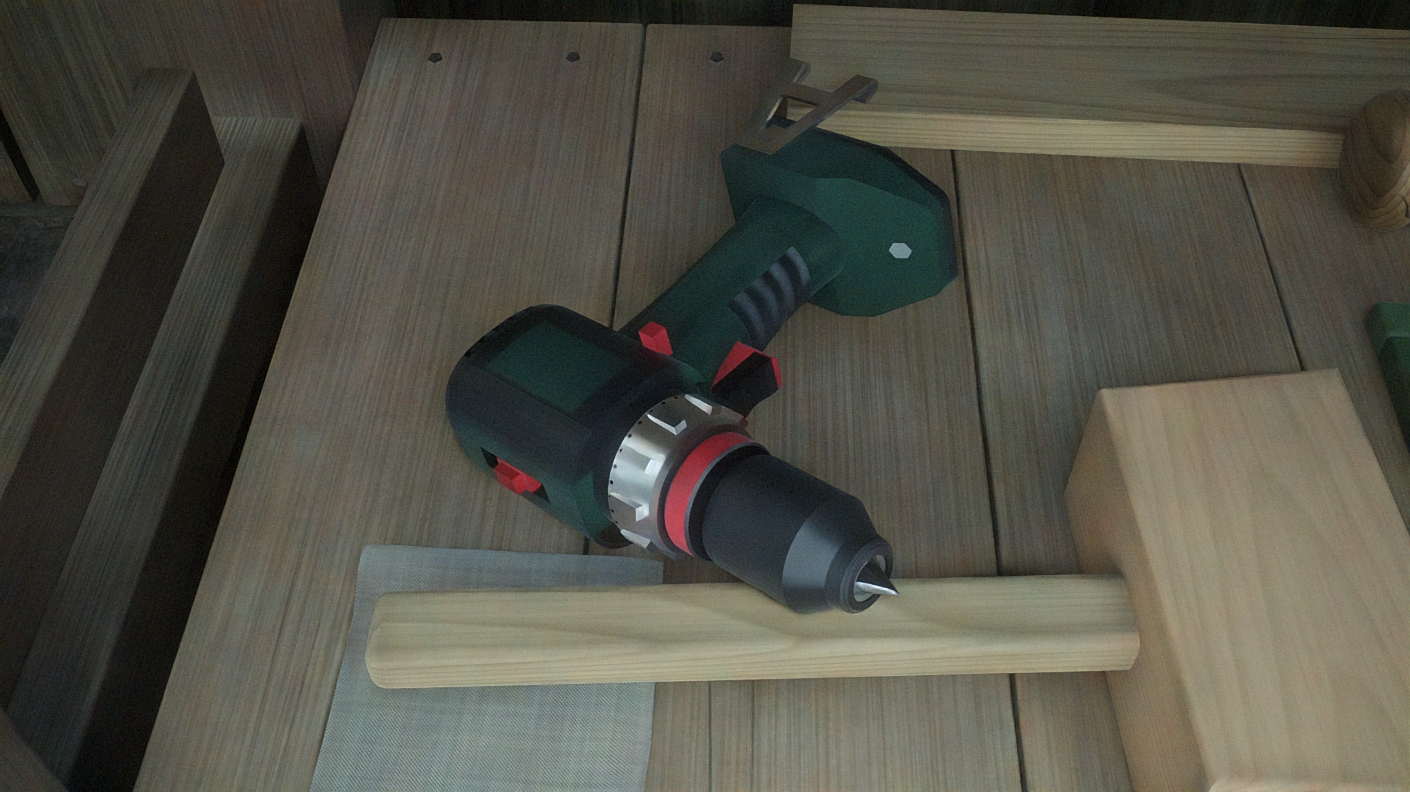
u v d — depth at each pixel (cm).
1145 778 48.6
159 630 61.2
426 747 50.9
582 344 54.5
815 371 63.3
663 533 50.5
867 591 46.4
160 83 66.8
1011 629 49.1
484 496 58.9
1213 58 74.3
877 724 52.1
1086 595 50.0
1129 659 49.4
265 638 54.5
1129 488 49.9
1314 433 51.3
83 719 54.7
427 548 55.9
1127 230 69.2
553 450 51.6
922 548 57.1
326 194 71.2
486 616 49.5
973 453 60.3
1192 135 71.2
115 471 62.5
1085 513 55.1
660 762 51.1
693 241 68.8
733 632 49.0
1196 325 65.1
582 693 52.2
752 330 57.3
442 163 72.7
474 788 49.7
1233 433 51.3
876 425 61.3
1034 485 59.1
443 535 57.6
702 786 50.5
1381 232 67.6
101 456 59.1
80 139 98.2
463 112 75.4
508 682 49.5
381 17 81.3
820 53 74.7
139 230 62.1
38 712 54.9
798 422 61.4
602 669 49.0
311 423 61.5
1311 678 44.8
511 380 54.0
